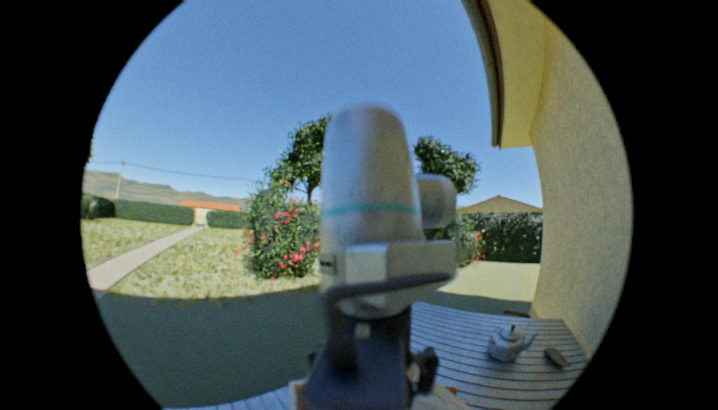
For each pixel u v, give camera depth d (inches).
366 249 3.20
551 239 34.09
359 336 2.82
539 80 17.26
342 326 4.23
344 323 4.20
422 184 8.74
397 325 3.96
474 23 13.50
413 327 30.98
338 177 4.76
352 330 3.21
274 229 109.01
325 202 5.04
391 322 3.92
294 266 122.85
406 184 4.68
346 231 4.24
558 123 18.42
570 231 20.60
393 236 4.07
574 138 12.87
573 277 15.28
